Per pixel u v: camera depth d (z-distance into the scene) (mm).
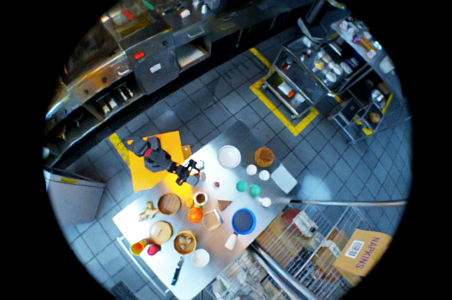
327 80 1607
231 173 1216
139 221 1008
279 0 2124
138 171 1268
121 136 1937
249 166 1222
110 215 1689
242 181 1196
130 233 1007
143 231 1024
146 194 1089
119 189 1778
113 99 1835
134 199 1778
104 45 1293
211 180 1181
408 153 2645
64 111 1229
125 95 1871
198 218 1009
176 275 956
